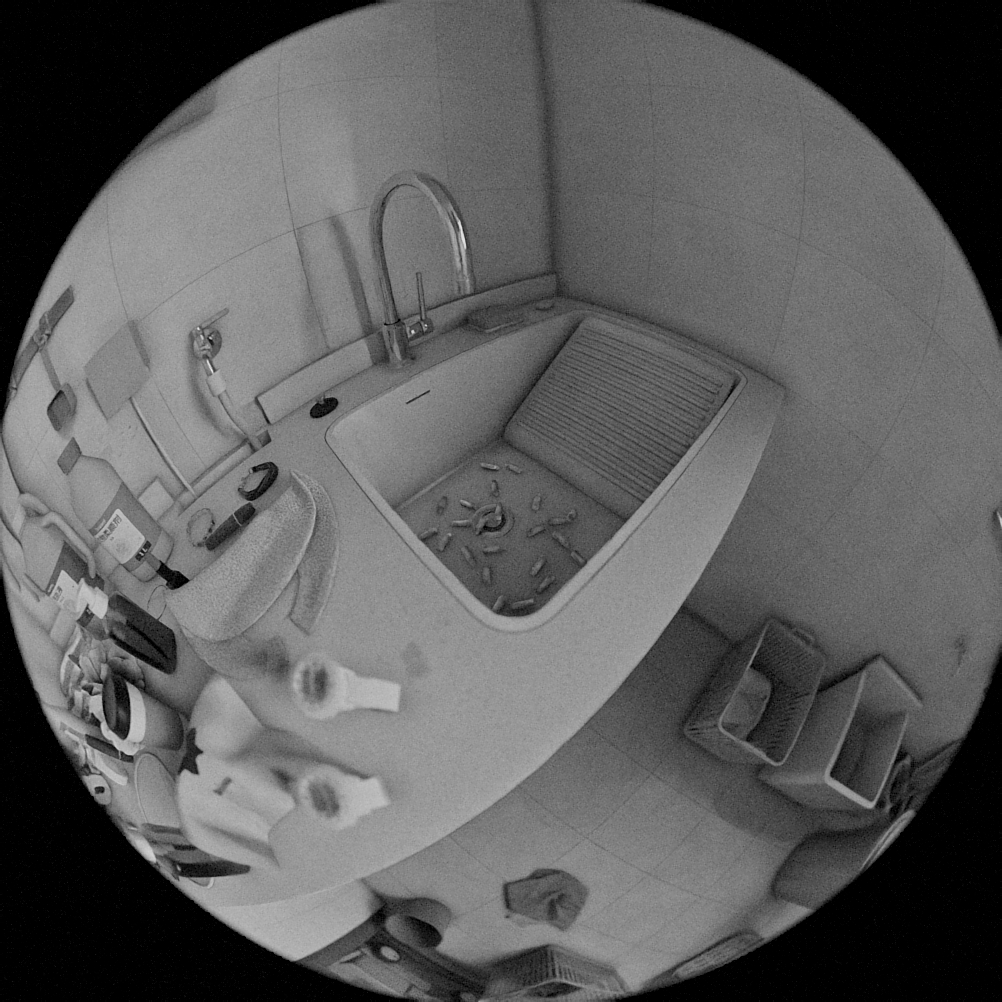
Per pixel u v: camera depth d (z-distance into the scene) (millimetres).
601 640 242
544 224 627
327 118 192
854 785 294
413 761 184
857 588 496
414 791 168
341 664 233
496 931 341
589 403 643
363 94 184
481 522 586
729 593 908
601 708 924
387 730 199
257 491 358
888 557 394
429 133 320
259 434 462
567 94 311
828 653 631
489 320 596
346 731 196
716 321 528
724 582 904
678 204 408
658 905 351
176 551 308
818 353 387
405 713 209
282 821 127
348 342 516
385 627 256
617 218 521
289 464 400
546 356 705
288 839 115
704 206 374
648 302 618
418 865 549
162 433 320
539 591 501
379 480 568
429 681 227
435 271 546
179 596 214
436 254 522
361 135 257
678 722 850
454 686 224
